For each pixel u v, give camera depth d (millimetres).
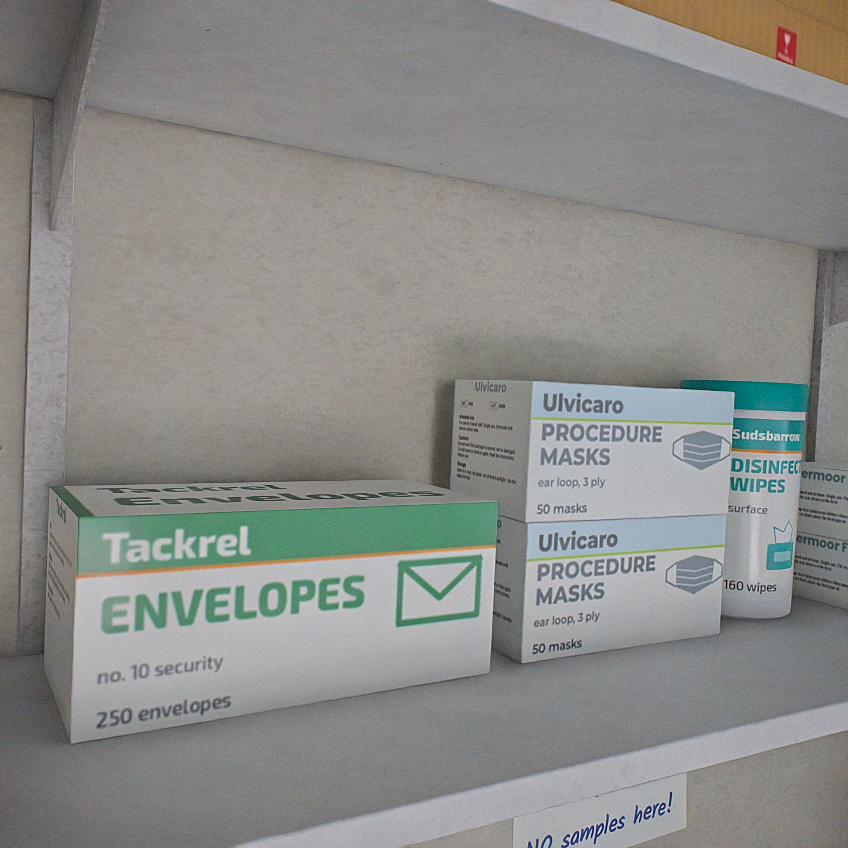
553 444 556
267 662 451
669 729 454
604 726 454
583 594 575
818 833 962
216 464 591
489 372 702
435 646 507
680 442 611
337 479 638
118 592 409
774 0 474
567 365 743
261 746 409
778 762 919
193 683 430
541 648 559
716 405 626
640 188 665
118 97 505
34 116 512
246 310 596
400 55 421
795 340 895
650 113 489
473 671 523
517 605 557
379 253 645
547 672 538
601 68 425
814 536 770
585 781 408
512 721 455
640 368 786
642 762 427
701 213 743
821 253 902
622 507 588
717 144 542
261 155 595
